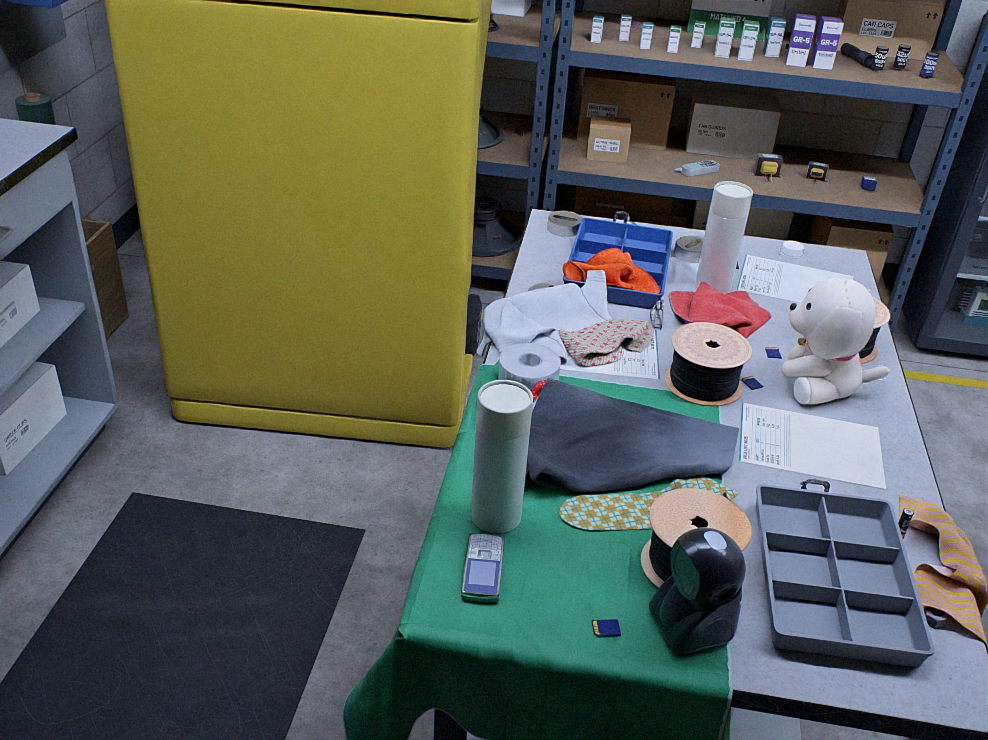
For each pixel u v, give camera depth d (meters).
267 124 2.256
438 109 2.201
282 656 2.153
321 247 2.423
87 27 3.164
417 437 2.734
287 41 2.145
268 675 2.111
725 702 1.117
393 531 2.487
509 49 2.939
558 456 1.423
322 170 2.308
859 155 3.380
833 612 1.214
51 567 2.325
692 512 1.236
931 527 1.344
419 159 2.272
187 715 2.020
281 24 2.125
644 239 1.980
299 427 2.750
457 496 1.348
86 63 3.188
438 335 2.538
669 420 1.512
